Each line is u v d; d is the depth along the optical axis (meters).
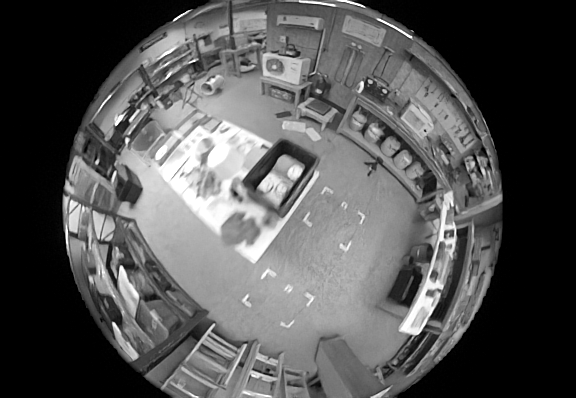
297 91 1.788
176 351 0.668
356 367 0.586
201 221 1.640
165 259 1.477
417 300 0.806
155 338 0.528
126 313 0.338
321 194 1.794
